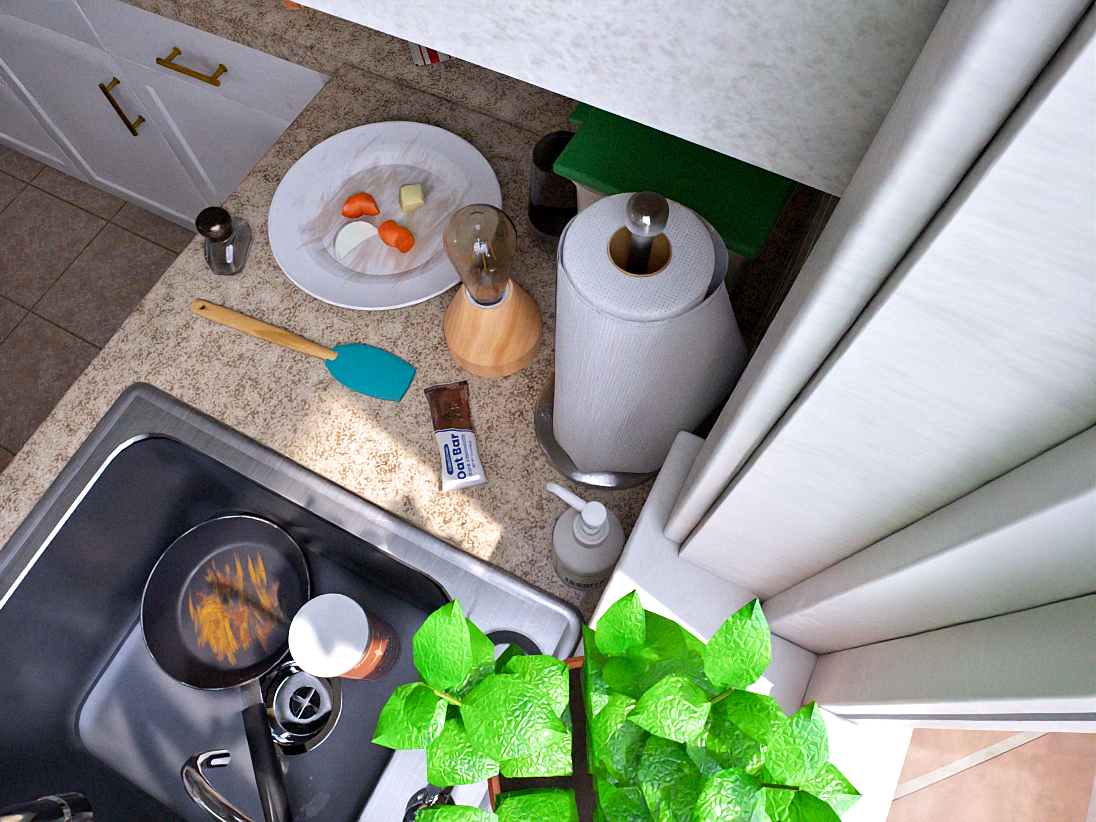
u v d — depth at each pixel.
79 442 0.717
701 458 0.412
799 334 0.222
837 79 0.222
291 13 0.972
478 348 0.700
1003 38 0.121
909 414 0.216
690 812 0.255
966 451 0.218
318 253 0.789
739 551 0.407
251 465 0.703
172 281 0.795
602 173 0.591
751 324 0.764
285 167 0.859
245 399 0.734
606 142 0.604
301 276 0.768
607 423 0.568
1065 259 0.143
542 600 0.646
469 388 0.737
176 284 0.793
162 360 0.754
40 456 0.711
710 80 0.246
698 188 0.583
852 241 0.179
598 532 0.545
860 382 0.215
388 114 0.891
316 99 0.904
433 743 0.278
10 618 0.665
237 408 0.730
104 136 1.567
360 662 0.678
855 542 0.319
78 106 1.493
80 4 1.122
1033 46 0.119
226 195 1.529
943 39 0.153
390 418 0.724
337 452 0.710
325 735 0.786
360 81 0.916
